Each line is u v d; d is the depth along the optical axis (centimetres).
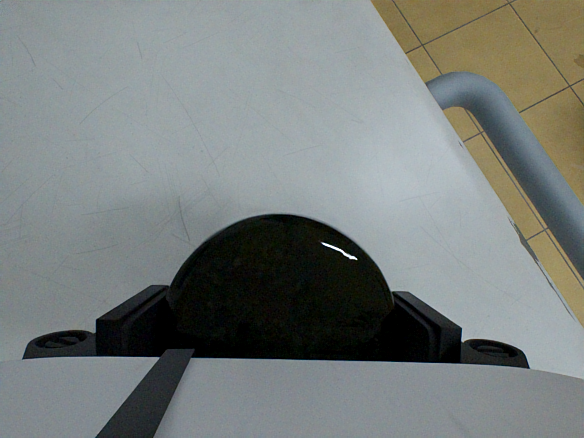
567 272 100.6
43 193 15.6
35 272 14.9
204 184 15.7
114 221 15.4
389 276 15.0
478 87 19.1
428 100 16.8
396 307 11.1
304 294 9.9
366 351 9.7
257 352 9.6
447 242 15.3
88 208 15.5
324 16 17.4
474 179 16.0
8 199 15.5
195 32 17.2
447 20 115.9
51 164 15.8
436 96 19.0
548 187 18.1
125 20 17.2
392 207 15.6
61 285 14.8
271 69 16.8
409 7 116.7
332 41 17.1
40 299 14.7
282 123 16.3
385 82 16.8
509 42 114.6
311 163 16.0
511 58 113.5
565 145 108.0
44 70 16.7
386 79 16.8
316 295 9.9
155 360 5.2
